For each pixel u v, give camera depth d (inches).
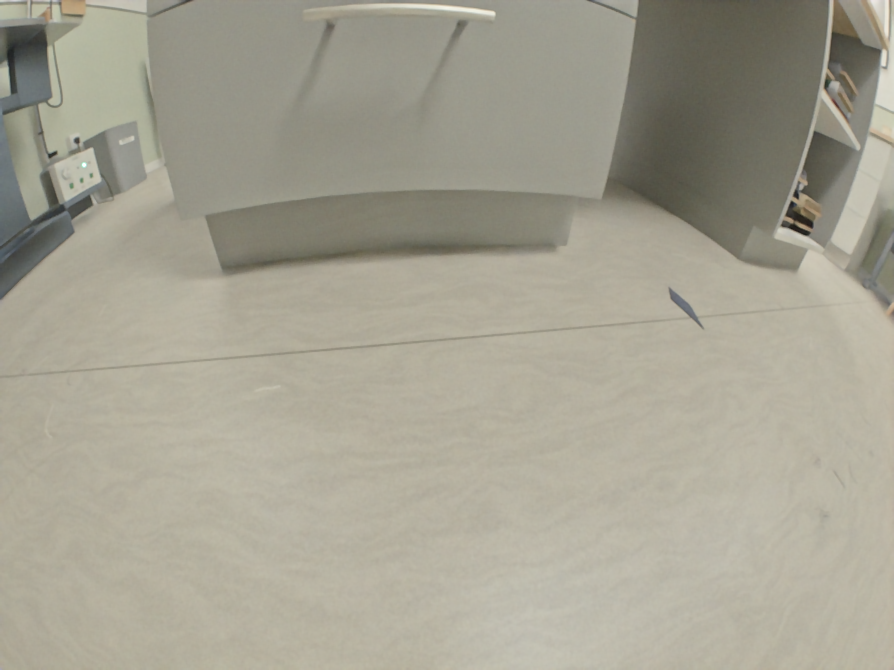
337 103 10.30
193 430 8.32
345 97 10.20
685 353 12.40
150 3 4.56
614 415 9.86
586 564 6.32
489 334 12.67
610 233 22.52
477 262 17.05
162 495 6.47
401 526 7.08
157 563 4.99
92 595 3.42
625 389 10.74
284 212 14.95
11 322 11.00
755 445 8.53
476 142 12.47
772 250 23.36
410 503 7.57
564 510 7.47
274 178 11.71
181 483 6.92
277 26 7.49
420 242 17.82
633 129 33.77
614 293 15.71
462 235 18.00
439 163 12.87
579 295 15.26
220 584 5.17
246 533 6.34
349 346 11.76
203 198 11.27
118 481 6.30
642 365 11.72
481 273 16.19
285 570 5.84
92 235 23.76
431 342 12.15
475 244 18.53
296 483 7.64
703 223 26.92
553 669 4.40
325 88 9.76
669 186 30.59
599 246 20.25
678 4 18.09
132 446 7.34
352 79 9.76
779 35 9.86
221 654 3.85
